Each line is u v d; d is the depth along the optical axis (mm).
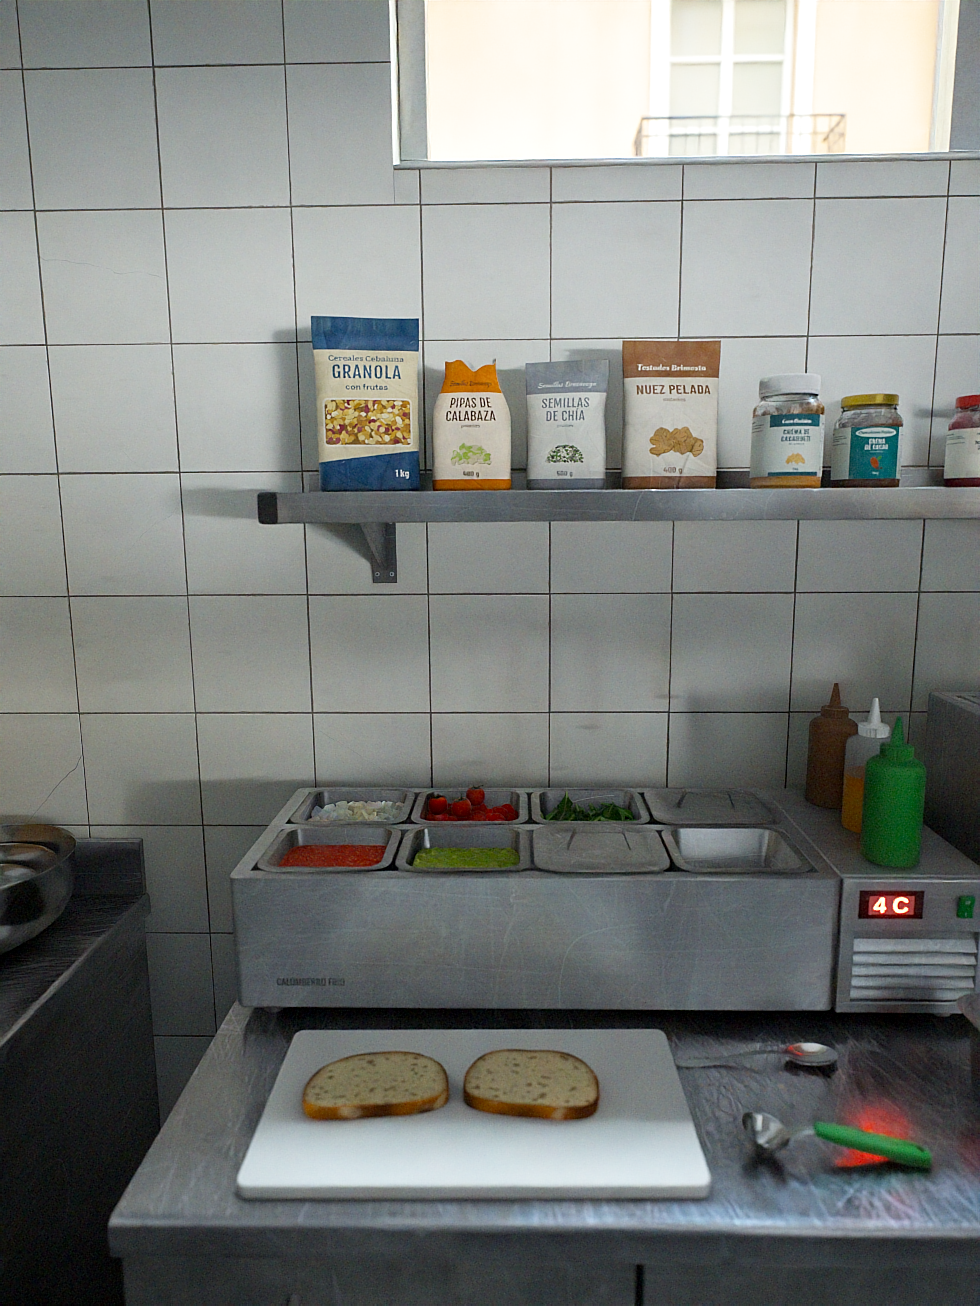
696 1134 880
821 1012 1117
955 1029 1078
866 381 1329
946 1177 840
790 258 1303
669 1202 812
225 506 1383
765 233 1298
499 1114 909
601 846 1156
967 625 1387
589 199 1296
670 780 1440
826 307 1313
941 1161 860
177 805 1468
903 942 1072
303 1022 1103
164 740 1449
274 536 1389
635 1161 843
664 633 1400
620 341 1328
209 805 1466
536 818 1261
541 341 1331
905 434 1341
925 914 1057
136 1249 799
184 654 1424
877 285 1306
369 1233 790
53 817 1476
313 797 1367
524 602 1397
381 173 1297
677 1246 785
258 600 1407
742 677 1409
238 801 1464
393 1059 979
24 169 1308
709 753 1431
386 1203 813
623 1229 786
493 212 1302
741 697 1414
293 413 1357
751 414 1341
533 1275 807
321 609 1407
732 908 1061
